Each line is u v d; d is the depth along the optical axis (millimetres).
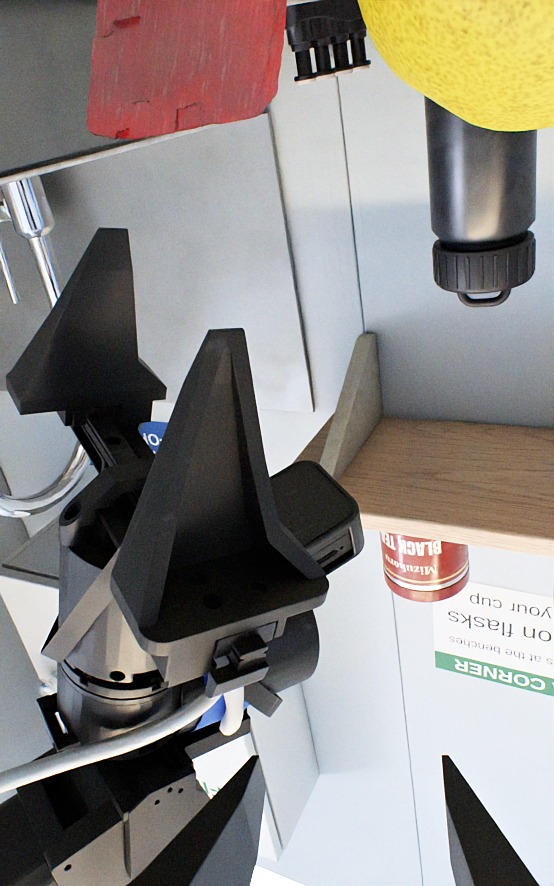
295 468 322
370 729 992
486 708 867
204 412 184
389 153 584
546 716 829
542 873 984
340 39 498
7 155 369
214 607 199
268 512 201
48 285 746
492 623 790
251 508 206
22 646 1136
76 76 407
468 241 433
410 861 1119
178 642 183
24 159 379
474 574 769
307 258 666
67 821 314
